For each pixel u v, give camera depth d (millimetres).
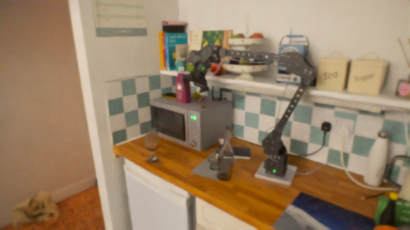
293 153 1424
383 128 1106
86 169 2617
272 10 1312
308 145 1357
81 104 2445
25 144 2139
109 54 1418
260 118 1513
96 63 1370
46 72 2156
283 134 1438
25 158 2160
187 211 1249
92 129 1489
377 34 1045
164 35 1622
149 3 1550
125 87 1531
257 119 1528
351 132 1188
